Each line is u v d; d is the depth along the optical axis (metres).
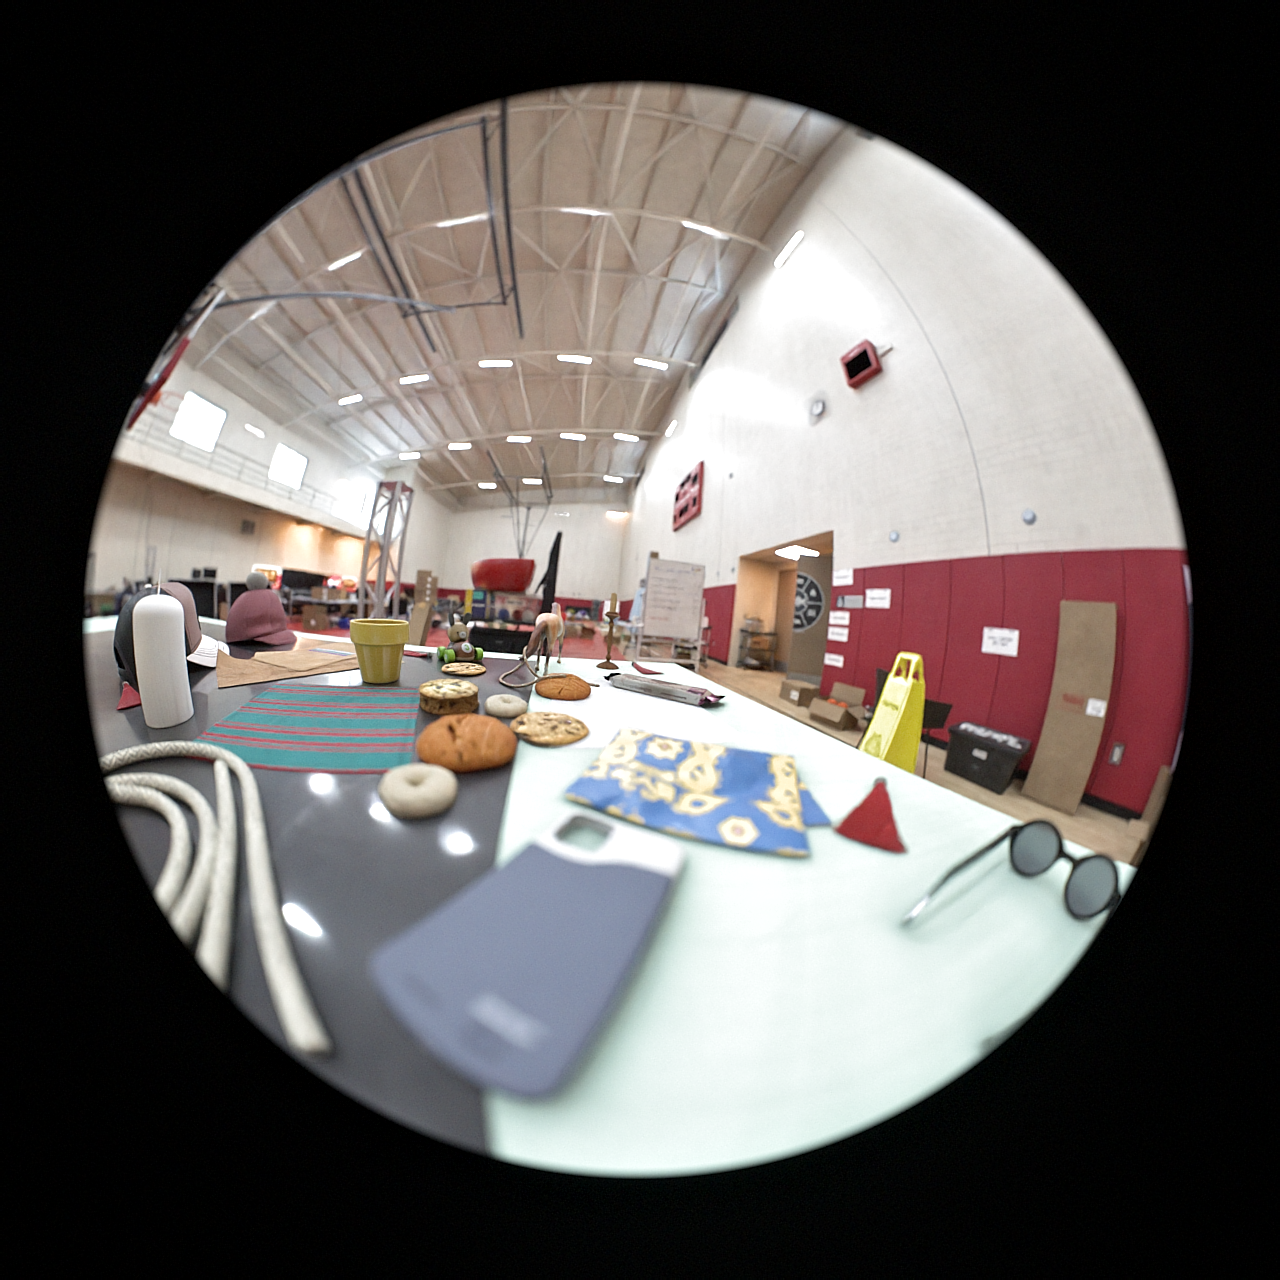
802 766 0.261
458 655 0.565
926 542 2.154
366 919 0.052
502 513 24.617
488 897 0.083
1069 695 0.568
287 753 0.122
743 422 6.053
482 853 0.122
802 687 3.483
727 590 6.734
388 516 2.025
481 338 7.190
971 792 1.042
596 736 0.317
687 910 0.102
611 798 0.187
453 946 0.054
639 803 0.185
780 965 0.063
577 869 0.113
